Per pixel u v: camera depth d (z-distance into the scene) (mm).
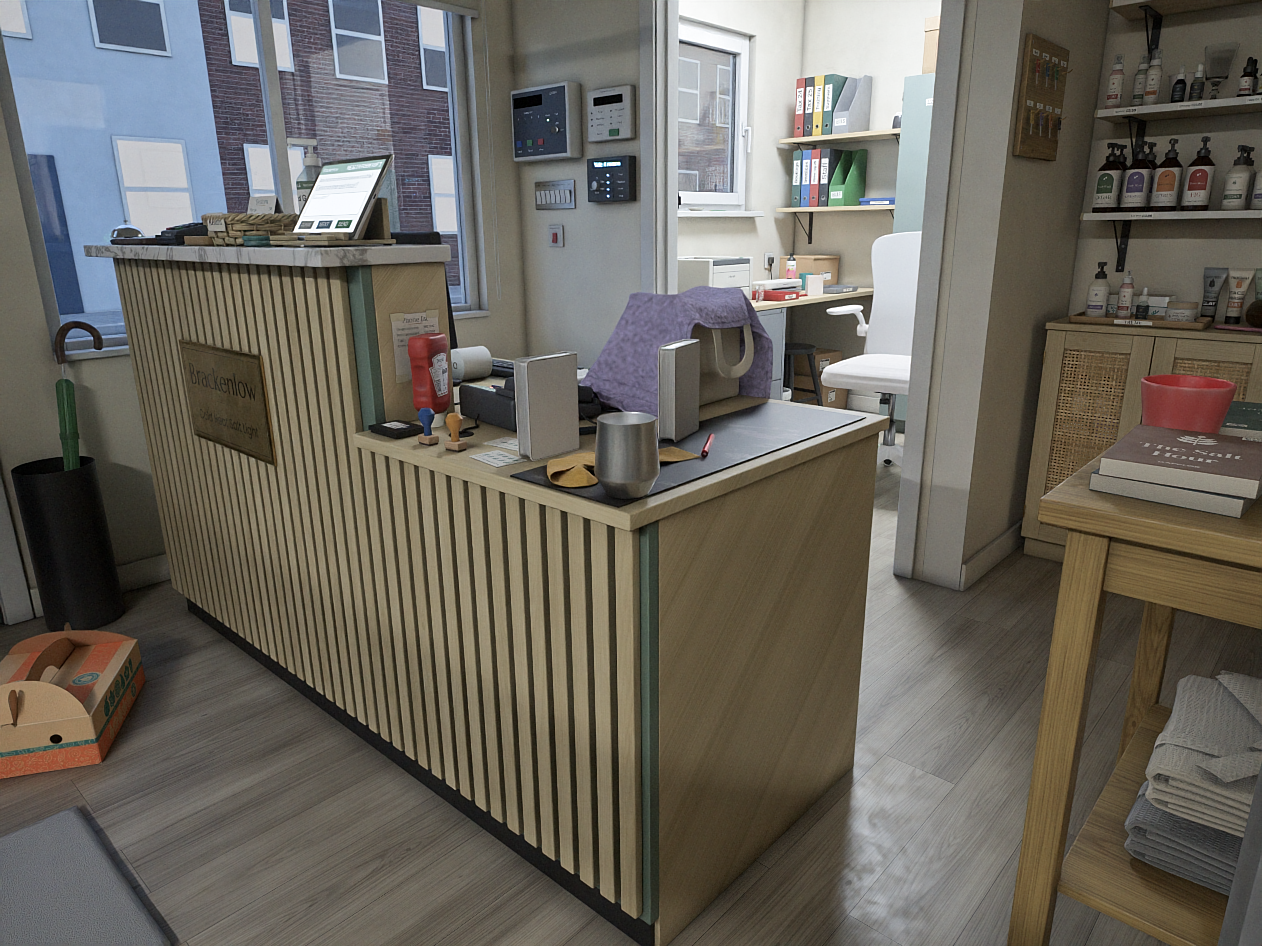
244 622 2149
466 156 3394
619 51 3041
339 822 1624
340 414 1563
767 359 1718
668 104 3006
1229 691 1295
